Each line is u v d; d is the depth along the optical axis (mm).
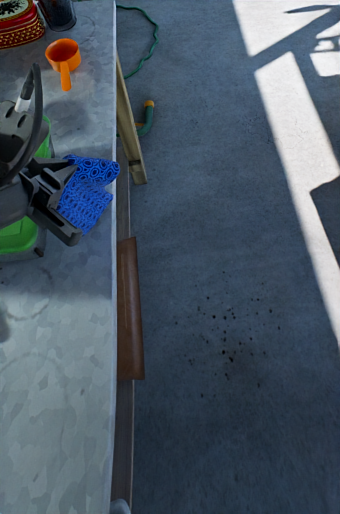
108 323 529
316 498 1073
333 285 1312
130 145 1367
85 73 827
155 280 1357
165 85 1917
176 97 1865
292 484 1079
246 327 1250
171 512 1067
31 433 476
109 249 593
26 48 887
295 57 1985
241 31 2130
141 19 2244
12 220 385
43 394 491
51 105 778
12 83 821
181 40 2114
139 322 1062
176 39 2121
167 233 1459
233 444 1105
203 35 2128
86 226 581
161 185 1583
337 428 1121
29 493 458
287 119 1750
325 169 1586
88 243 601
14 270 580
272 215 1479
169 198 1546
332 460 1097
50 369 503
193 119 1779
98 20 935
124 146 1368
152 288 1341
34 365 507
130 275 1114
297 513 1064
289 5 2243
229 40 2091
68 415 479
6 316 543
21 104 364
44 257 590
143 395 1163
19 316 541
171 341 1238
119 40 2142
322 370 1179
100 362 503
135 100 1869
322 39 2054
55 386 493
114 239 613
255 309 1281
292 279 1332
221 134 1719
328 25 2118
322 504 1070
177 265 1385
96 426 471
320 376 1171
